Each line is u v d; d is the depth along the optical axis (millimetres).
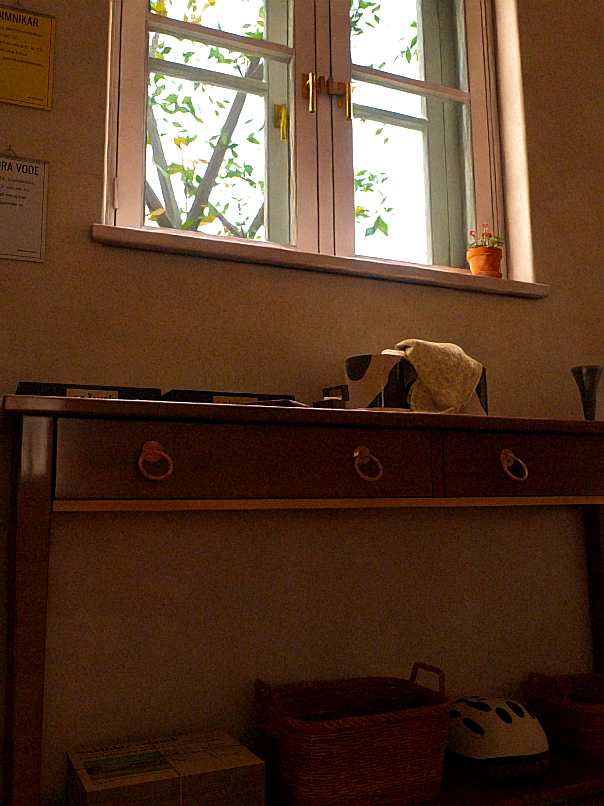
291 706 1472
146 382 1497
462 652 1709
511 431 1417
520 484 1415
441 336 1801
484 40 2128
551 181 2016
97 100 1533
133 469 1127
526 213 1978
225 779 1183
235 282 1604
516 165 2023
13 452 1326
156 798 1133
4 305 1407
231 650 1494
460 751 1446
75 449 1097
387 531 1672
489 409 1830
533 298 1941
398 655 1642
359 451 1281
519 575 1801
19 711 1021
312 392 1643
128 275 1511
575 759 1517
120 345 1486
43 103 1483
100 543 1420
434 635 1685
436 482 1342
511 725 1411
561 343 1953
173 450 1155
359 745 1260
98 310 1478
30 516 1057
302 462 1240
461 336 1825
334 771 1239
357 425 1276
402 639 1651
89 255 1485
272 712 1311
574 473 1472
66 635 1374
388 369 1412
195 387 1537
